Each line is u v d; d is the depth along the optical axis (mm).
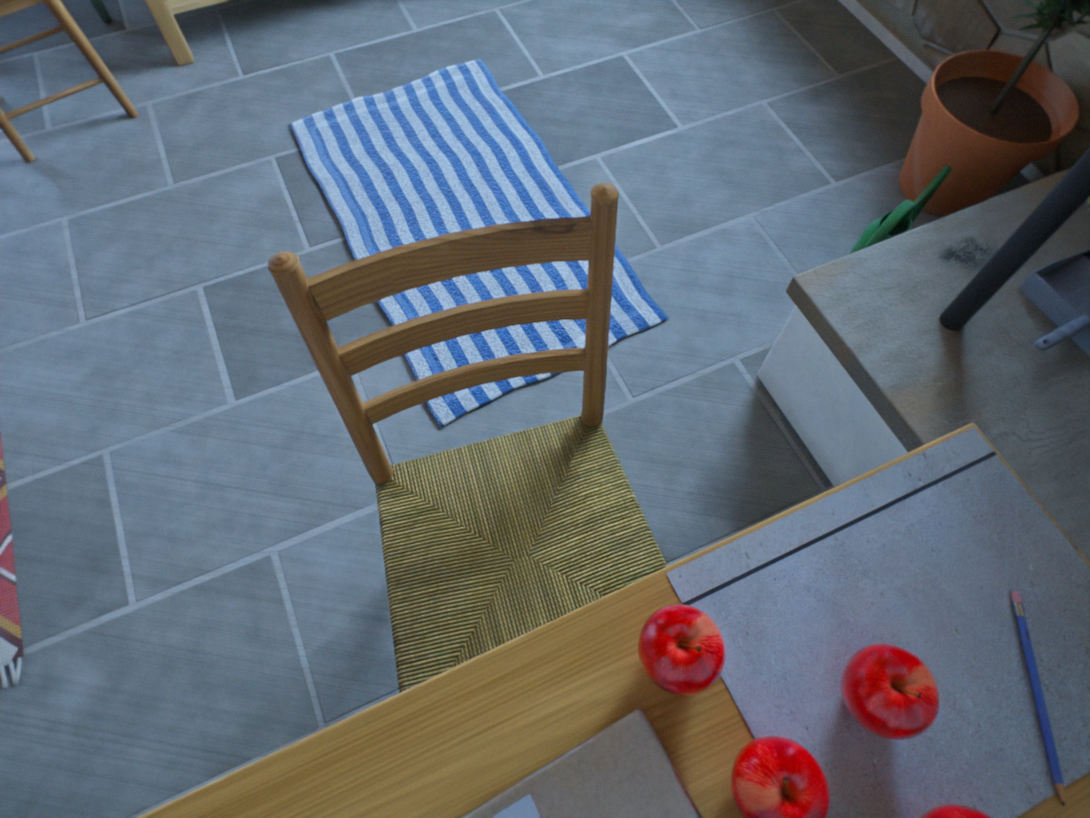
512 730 592
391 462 1517
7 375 1609
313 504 1470
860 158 1967
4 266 1756
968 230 1371
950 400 1191
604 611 639
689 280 1757
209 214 1843
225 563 1409
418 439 1542
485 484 1010
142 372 1616
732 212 1867
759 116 2043
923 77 2120
